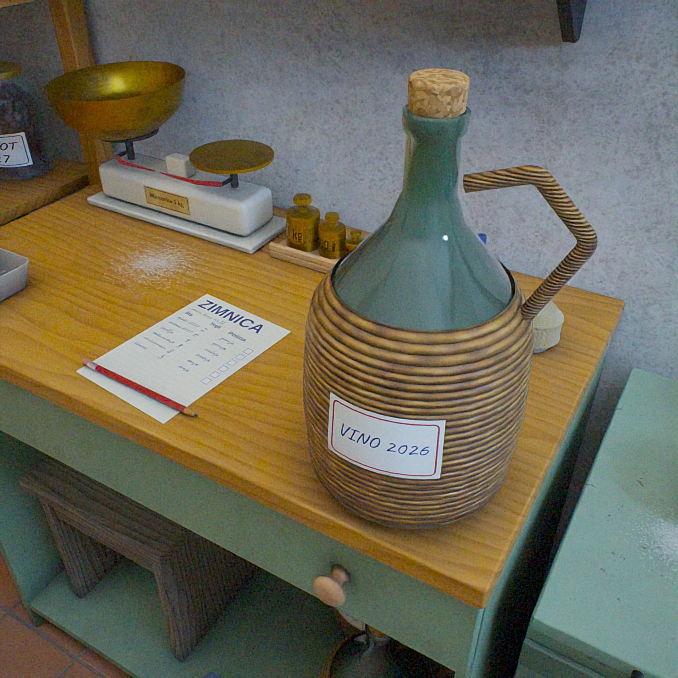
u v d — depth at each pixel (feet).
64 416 2.759
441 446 1.756
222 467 2.259
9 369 2.676
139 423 2.415
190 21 3.590
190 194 3.461
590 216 3.036
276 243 3.485
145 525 3.681
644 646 2.105
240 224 3.388
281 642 4.324
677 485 2.624
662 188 2.827
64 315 2.954
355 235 3.175
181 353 2.738
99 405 2.491
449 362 1.654
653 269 3.014
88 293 3.097
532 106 2.924
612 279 3.132
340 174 3.595
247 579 4.649
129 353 2.736
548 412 2.471
